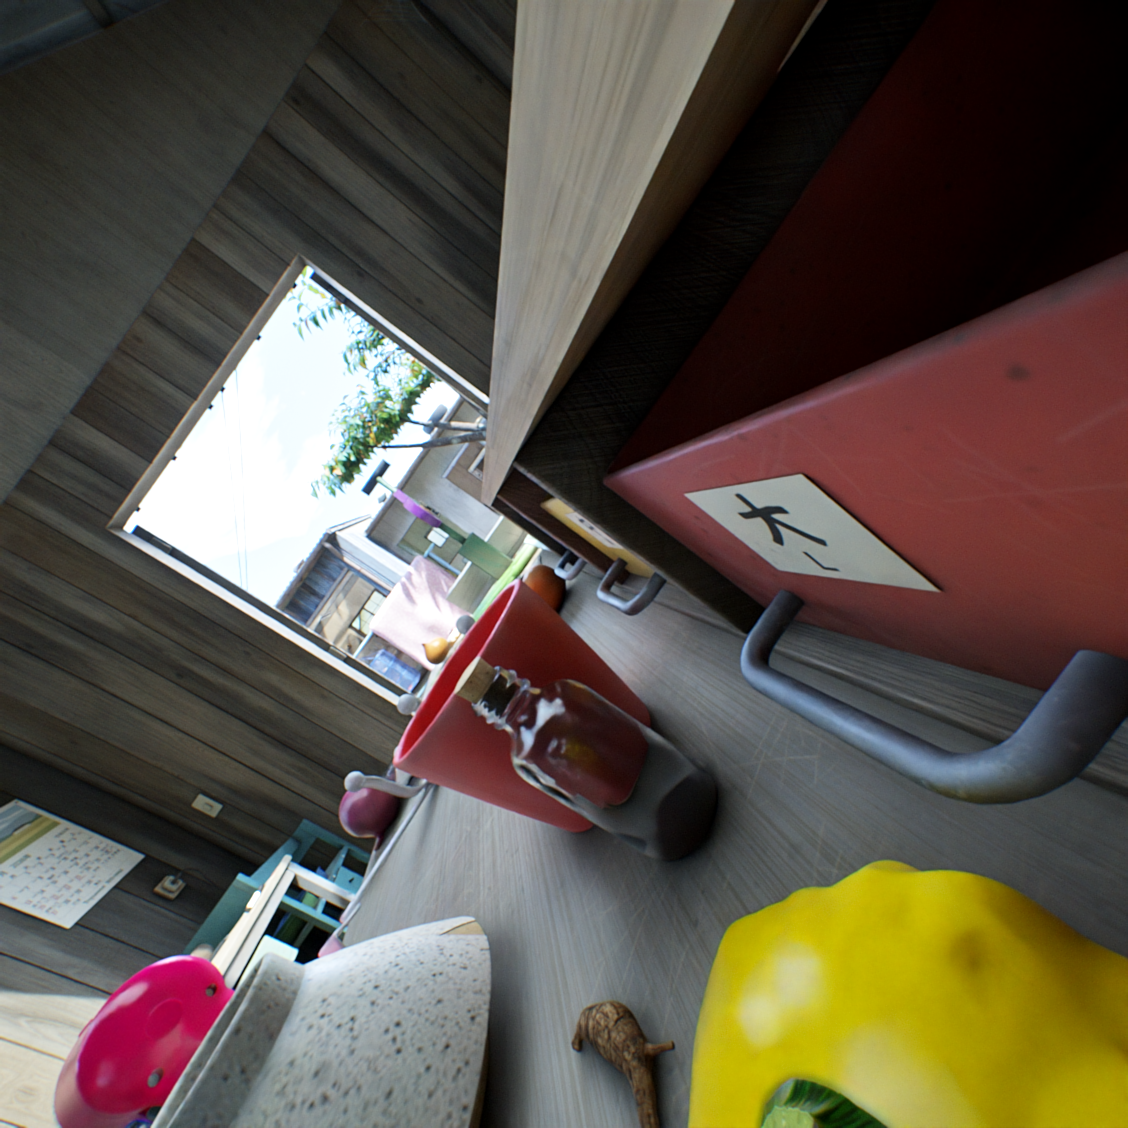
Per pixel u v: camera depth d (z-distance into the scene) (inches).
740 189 7.49
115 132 83.83
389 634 205.05
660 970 6.33
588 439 7.57
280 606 257.90
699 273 7.53
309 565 284.27
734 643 9.30
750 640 6.14
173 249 86.44
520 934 9.53
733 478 4.13
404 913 15.92
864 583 4.36
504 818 13.62
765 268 7.35
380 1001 7.74
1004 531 2.59
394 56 87.77
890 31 7.56
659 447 7.41
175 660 93.12
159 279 86.61
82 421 86.86
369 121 88.19
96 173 84.01
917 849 4.71
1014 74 7.57
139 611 91.34
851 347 7.67
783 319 7.47
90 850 83.00
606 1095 5.97
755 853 6.16
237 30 84.74
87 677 91.34
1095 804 3.93
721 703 8.55
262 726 96.61
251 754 96.89
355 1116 6.69
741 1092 2.93
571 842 9.96
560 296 2.35
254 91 85.82
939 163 7.55
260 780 97.52
